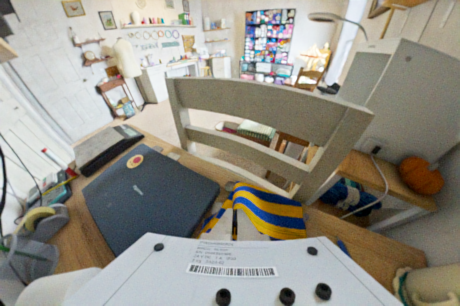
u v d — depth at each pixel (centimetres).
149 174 28.3
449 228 10.6
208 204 23.1
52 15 77.2
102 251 17.4
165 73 255.4
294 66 292.7
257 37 272.8
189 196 24.2
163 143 40.9
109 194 24.0
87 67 154.8
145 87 253.1
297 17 215.5
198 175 28.0
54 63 106.8
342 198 33.7
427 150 16.9
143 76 230.1
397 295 9.8
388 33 40.7
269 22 227.6
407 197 17.1
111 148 34.3
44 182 24.5
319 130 17.4
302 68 95.7
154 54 251.0
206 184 26.2
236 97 22.8
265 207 22.4
